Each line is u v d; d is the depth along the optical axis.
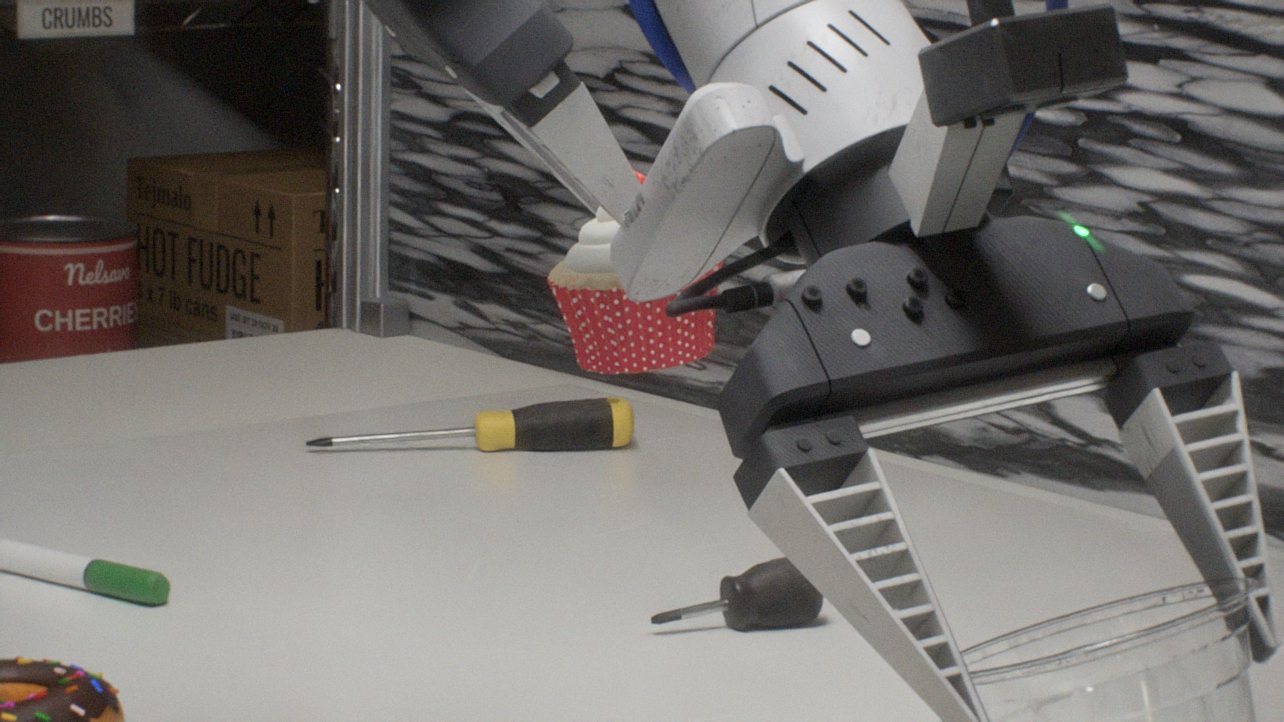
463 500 1.998
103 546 1.859
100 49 3.671
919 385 0.963
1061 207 2.038
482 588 1.786
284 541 1.882
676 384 2.335
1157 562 1.885
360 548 1.870
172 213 3.447
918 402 0.967
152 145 3.732
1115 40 0.923
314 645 1.662
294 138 3.848
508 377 2.407
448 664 1.634
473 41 1.187
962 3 2.086
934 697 0.919
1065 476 2.057
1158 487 0.992
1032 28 0.911
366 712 1.548
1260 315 1.927
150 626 1.691
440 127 2.518
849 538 0.934
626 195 1.252
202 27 3.124
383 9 1.256
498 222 2.474
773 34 1.001
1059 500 2.043
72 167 3.672
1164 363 0.995
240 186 3.331
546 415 2.136
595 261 1.282
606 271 1.280
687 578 1.820
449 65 1.208
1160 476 0.990
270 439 2.163
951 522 1.972
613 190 1.247
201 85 3.759
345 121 2.563
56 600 1.738
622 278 1.009
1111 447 2.025
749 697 1.589
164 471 2.058
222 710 1.545
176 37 3.729
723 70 1.012
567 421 2.136
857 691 1.604
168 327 3.476
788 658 1.661
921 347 0.959
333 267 3.163
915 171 0.968
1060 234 1.000
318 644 1.664
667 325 1.283
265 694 1.573
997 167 0.970
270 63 3.812
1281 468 1.925
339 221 2.581
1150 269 1.005
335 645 1.663
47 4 3.016
